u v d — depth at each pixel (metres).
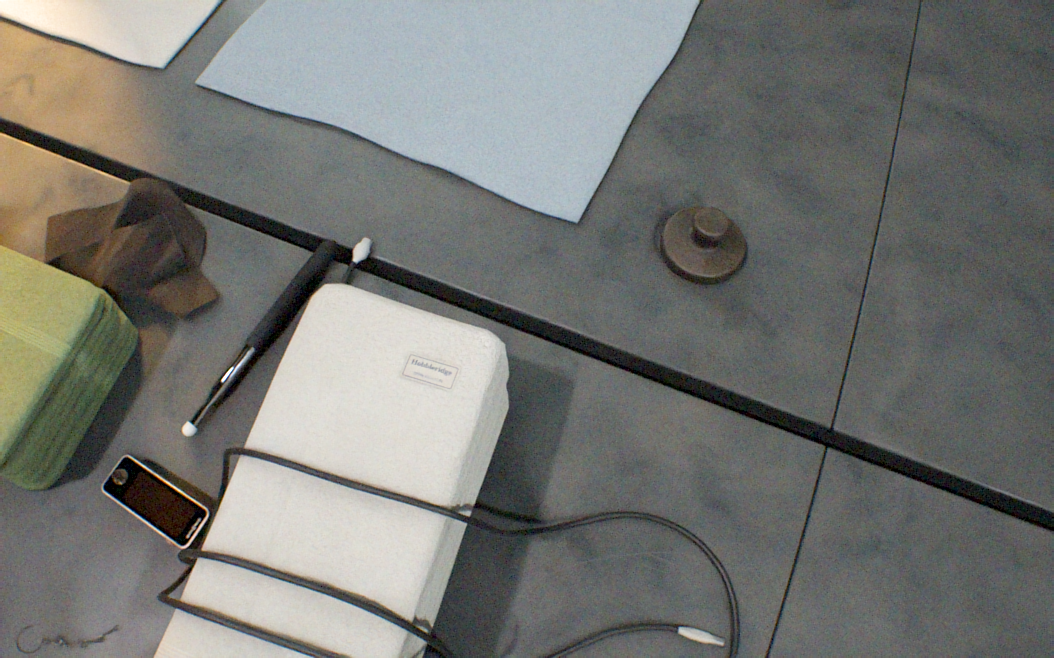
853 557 0.550
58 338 0.541
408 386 0.483
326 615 0.420
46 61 0.774
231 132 0.725
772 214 0.685
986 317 0.640
